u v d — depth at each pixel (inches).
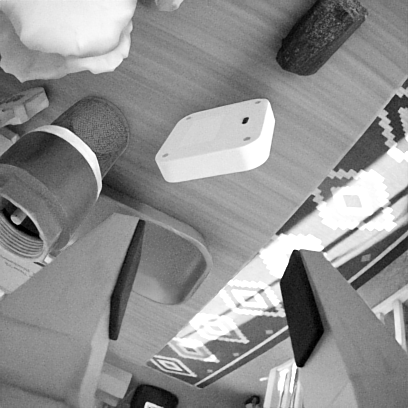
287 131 9.05
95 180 8.27
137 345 19.11
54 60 4.71
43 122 10.88
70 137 8.08
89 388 2.06
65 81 9.71
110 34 3.82
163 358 90.96
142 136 10.31
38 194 6.90
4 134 11.17
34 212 6.65
